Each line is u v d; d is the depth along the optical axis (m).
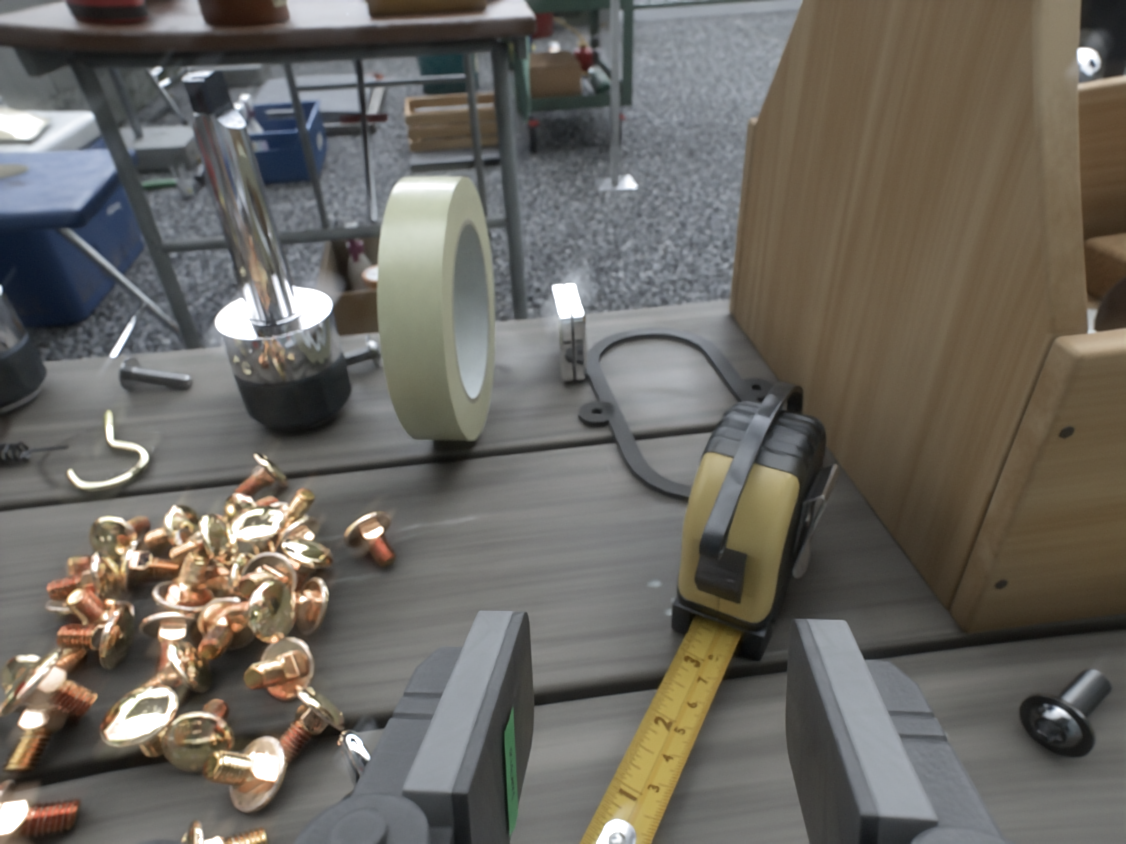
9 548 0.314
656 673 0.254
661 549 0.299
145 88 3.712
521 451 0.360
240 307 0.362
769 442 0.237
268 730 0.243
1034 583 0.250
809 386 0.359
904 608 0.272
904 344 0.276
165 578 0.297
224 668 0.261
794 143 0.346
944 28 0.236
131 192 1.041
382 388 0.404
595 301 1.876
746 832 0.211
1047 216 0.204
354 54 0.984
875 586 0.281
